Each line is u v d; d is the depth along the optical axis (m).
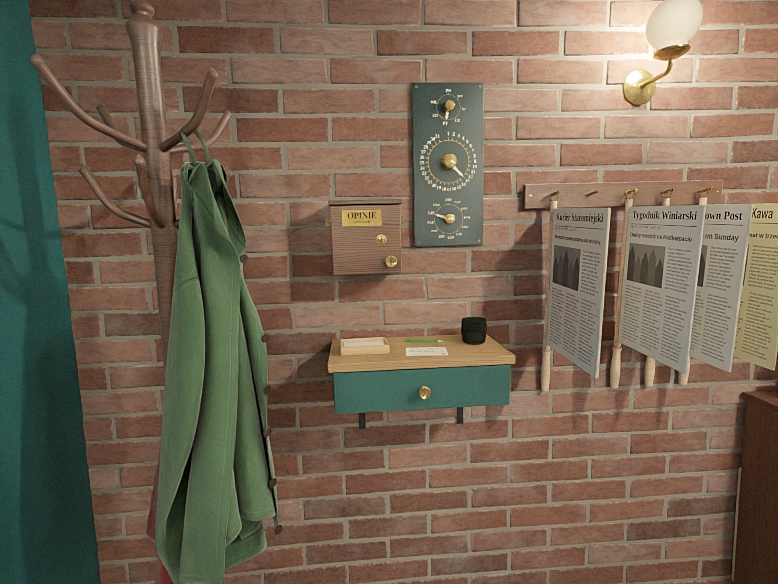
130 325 1.213
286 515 1.324
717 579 1.478
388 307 1.265
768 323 1.071
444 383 1.061
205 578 0.752
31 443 1.045
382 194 1.222
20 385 1.016
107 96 1.134
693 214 1.006
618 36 1.221
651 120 1.259
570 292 1.137
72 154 1.146
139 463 1.268
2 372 0.967
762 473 1.338
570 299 1.139
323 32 1.157
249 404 0.789
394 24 1.169
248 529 0.859
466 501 1.366
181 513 0.809
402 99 1.195
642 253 1.183
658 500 1.420
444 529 1.372
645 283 1.175
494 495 1.371
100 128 0.724
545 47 1.208
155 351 1.230
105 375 1.226
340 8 1.152
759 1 1.240
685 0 1.056
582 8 1.202
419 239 1.230
